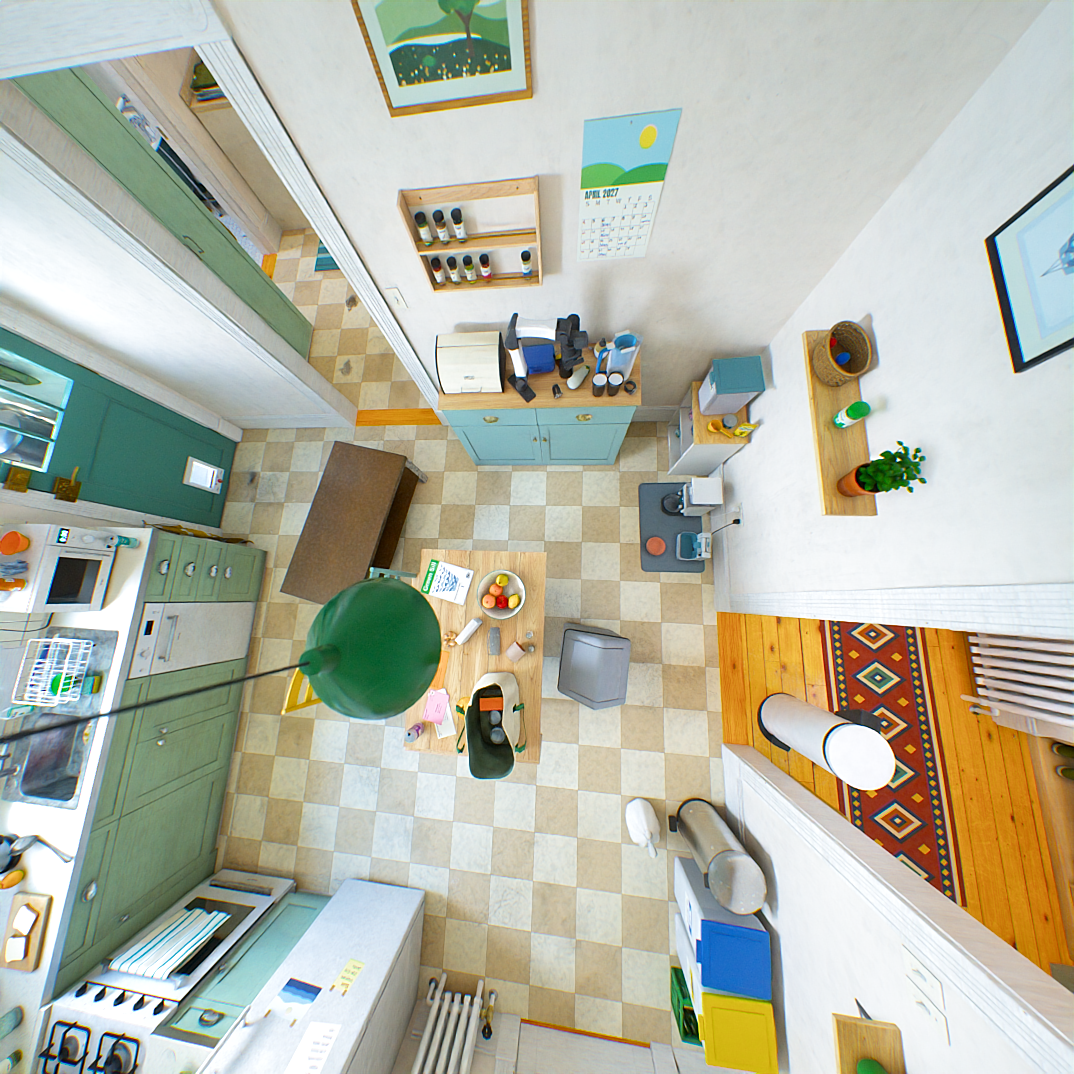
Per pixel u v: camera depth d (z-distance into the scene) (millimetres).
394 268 1542
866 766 1640
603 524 2600
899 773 2109
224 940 1936
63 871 1701
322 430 3044
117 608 1928
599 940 2143
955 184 993
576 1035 2058
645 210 1266
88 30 900
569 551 2594
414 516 2794
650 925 2125
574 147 1102
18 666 1875
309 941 1905
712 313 1703
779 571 1743
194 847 2310
